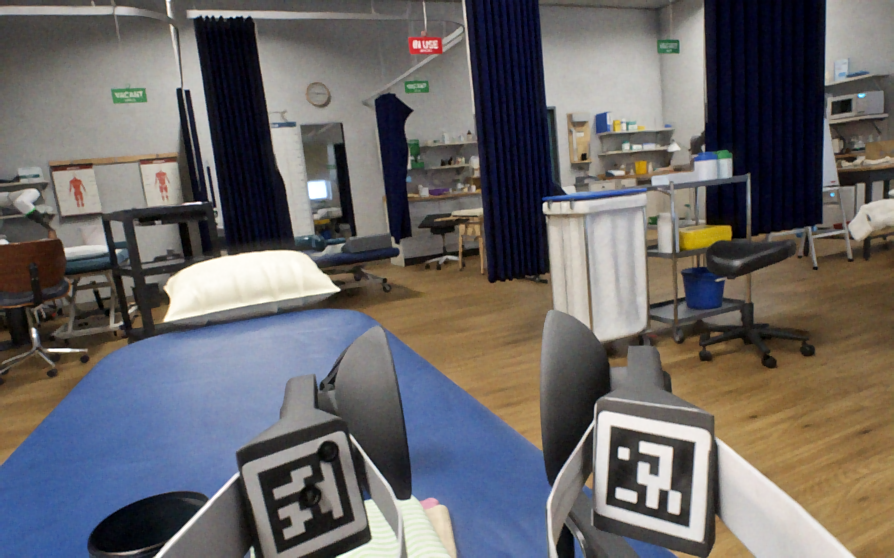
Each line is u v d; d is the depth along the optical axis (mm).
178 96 5644
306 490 96
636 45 9592
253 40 3814
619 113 9625
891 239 5883
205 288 1510
